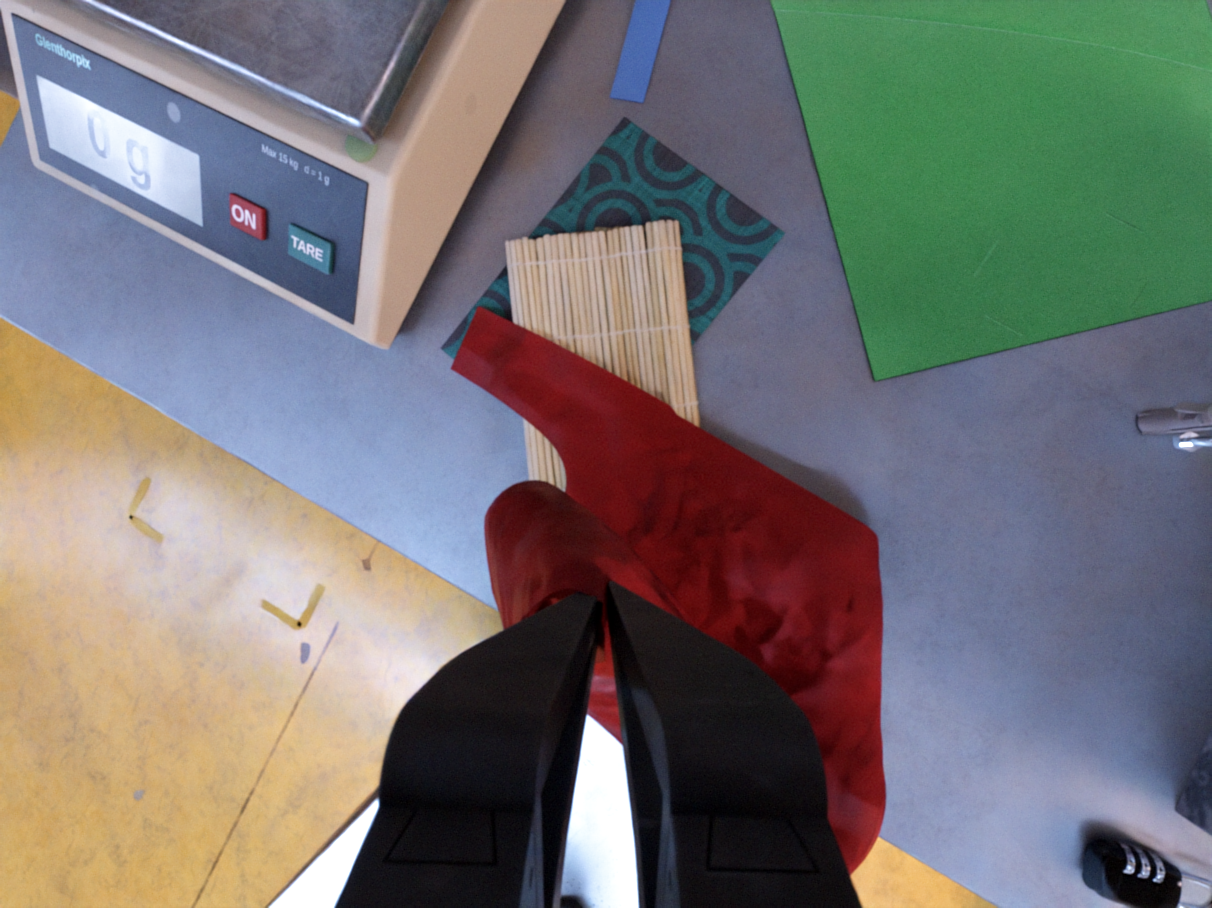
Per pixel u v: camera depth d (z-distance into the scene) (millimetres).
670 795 62
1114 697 302
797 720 66
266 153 303
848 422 328
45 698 1435
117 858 1385
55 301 411
